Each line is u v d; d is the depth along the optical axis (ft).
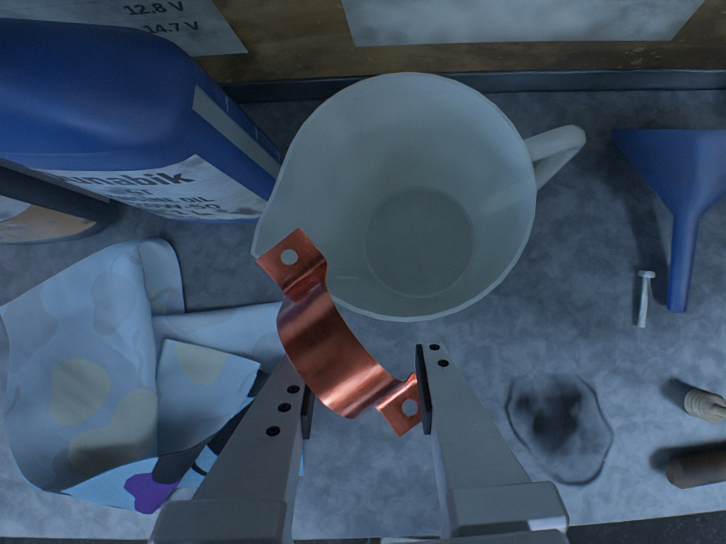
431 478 1.102
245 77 1.122
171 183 0.804
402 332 1.155
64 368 1.063
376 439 1.114
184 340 1.127
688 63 1.141
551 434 1.120
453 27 0.964
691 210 1.057
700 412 1.071
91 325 1.112
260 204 1.047
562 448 1.115
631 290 1.180
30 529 1.061
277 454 0.375
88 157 0.657
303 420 0.428
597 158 1.232
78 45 0.596
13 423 0.992
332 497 1.091
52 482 0.972
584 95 1.260
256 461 0.366
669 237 1.203
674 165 0.980
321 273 0.520
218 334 1.129
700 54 1.098
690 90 1.269
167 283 1.157
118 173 0.734
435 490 1.097
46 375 1.049
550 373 1.145
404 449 1.111
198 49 0.985
